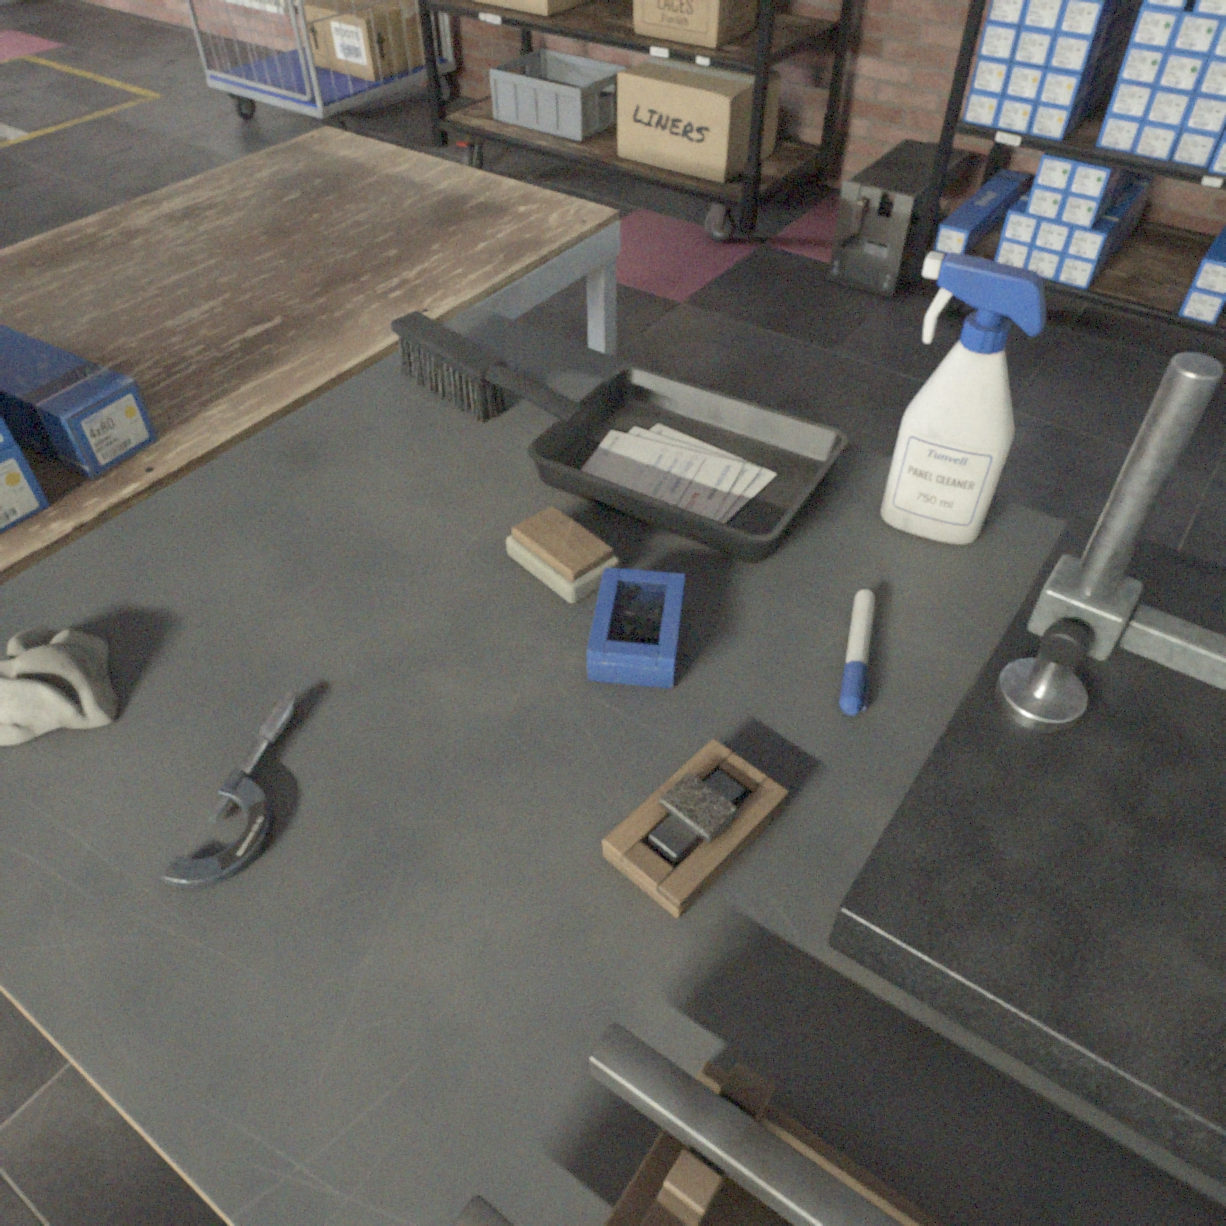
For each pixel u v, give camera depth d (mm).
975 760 653
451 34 4111
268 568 884
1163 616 601
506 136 3403
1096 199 2434
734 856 662
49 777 721
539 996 602
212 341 1196
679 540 910
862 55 3203
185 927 636
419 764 728
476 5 3210
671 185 3110
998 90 2423
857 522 928
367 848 677
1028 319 756
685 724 754
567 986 607
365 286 1298
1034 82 2370
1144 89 2259
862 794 708
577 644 815
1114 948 558
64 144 3869
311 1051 579
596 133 3418
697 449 1003
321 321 1230
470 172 1580
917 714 761
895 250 2847
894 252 2852
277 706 746
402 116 4088
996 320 770
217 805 691
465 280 1309
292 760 731
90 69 4562
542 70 3609
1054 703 670
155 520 934
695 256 3136
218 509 945
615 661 765
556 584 848
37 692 739
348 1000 601
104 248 1383
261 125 4016
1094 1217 517
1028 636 735
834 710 764
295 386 1122
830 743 741
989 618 836
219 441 1044
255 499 956
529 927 635
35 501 951
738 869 665
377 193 1520
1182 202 2914
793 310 2878
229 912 643
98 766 728
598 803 703
